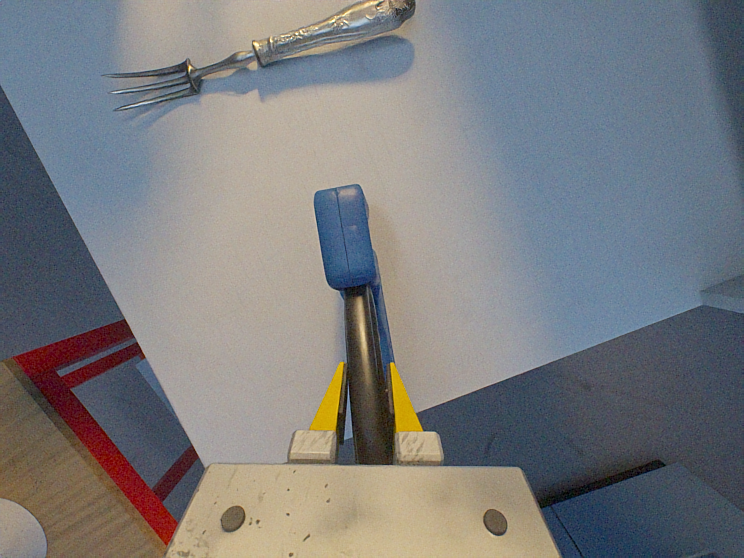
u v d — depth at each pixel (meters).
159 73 0.274
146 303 0.307
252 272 0.300
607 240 0.288
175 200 0.293
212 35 0.273
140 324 0.310
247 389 0.316
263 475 0.099
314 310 0.304
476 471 0.102
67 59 0.279
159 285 0.304
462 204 0.287
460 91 0.274
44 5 0.273
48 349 0.520
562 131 0.276
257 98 0.279
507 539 0.085
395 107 0.277
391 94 0.276
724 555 0.885
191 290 0.304
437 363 0.308
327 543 0.083
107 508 0.486
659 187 0.280
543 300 0.297
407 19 0.253
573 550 1.039
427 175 0.284
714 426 1.251
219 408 0.320
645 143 0.276
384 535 0.085
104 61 0.278
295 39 0.256
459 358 0.306
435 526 0.087
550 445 1.280
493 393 1.257
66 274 1.236
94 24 0.274
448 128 0.278
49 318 1.262
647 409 1.249
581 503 1.166
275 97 0.279
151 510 0.521
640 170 0.279
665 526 1.001
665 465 1.242
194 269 0.301
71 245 1.220
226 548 0.082
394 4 0.246
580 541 1.055
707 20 0.262
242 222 0.294
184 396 0.319
